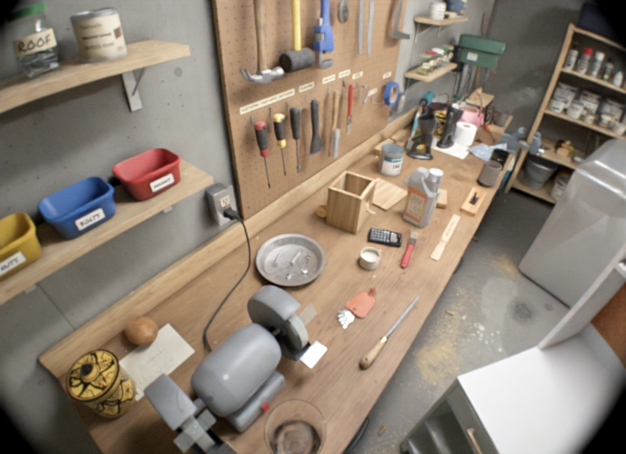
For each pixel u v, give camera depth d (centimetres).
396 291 96.6
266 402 67.2
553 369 88.8
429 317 191.5
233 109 83.0
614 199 151.1
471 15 219.5
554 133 280.6
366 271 102.6
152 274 87.4
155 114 69.0
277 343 66.9
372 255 104.4
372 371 77.1
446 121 167.1
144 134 68.9
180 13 63.0
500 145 172.1
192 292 94.8
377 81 139.9
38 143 52.2
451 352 173.2
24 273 47.9
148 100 66.3
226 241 104.1
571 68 215.9
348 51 112.8
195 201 89.2
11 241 51.6
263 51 75.9
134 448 61.2
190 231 92.4
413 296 95.2
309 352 70.5
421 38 164.7
